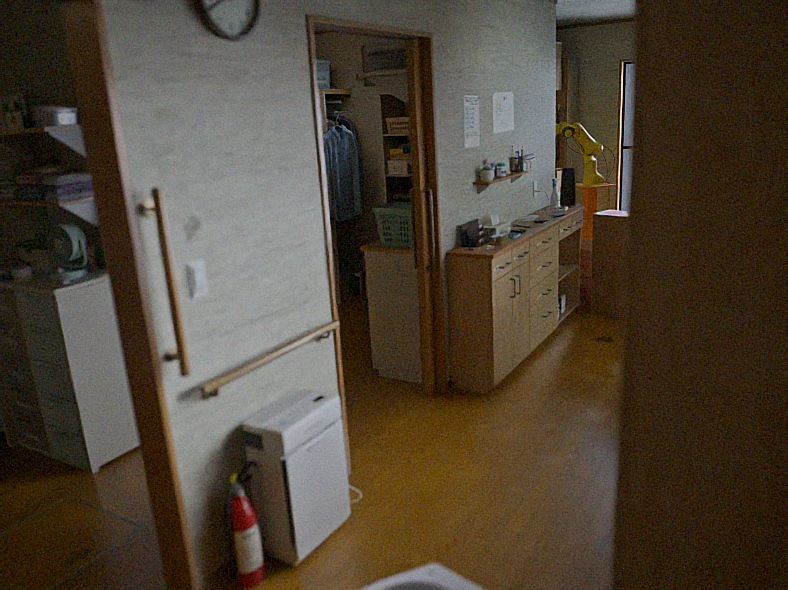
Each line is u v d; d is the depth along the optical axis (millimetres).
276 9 2384
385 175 5524
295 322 2651
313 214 2685
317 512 2516
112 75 1831
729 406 1268
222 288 2289
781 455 1241
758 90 1105
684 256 1238
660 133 1203
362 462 3190
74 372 3083
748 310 1205
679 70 1159
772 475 1259
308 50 2559
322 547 2575
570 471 3004
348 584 2362
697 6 1118
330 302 2843
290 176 2540
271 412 2465
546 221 4520
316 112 2621
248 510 2318
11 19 3224
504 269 3787
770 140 1115
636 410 1368
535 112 4791
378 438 3417
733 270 1200
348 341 4904
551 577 2335
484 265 3646
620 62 6466
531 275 4198
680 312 1270
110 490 3064
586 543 2505
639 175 1242
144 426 2170
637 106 1213
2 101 2996
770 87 1095
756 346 1214
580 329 4867
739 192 1161
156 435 2147
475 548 2516
